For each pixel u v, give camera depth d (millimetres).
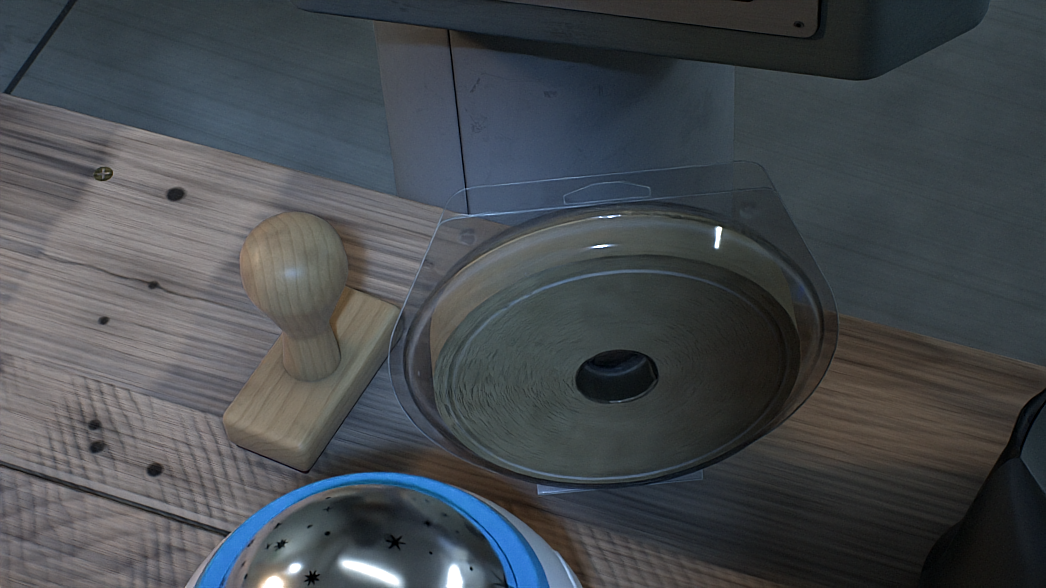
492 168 1122
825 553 718
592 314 665
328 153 2069
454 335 667
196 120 2103
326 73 2130
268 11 2184
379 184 2043
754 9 921
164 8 2195
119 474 752
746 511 729
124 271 804
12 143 845
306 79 2127
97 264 807
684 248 652
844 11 912
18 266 809
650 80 1087
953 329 1909
